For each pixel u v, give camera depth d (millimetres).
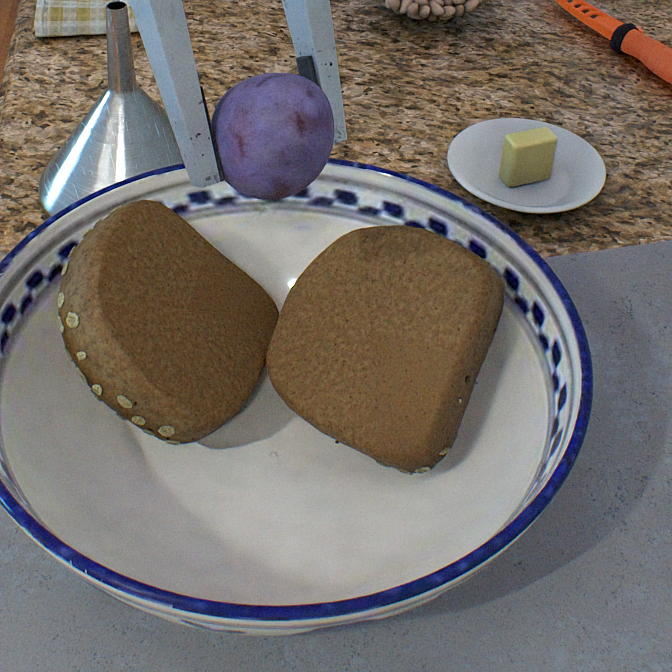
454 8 767
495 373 412
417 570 330
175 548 357
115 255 392
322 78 341
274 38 781
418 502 379
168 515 374
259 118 311
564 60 757
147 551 351
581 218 582
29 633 335
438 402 366
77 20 771
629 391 456
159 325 388
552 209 558
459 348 374
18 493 320
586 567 366
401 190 464
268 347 413
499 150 632
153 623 345
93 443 398
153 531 364
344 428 378
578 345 365
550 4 846
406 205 464
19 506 294
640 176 620
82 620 343
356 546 361
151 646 335
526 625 342
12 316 399
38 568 364
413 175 622
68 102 692
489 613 349
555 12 832
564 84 724
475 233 441
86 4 782
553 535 382
